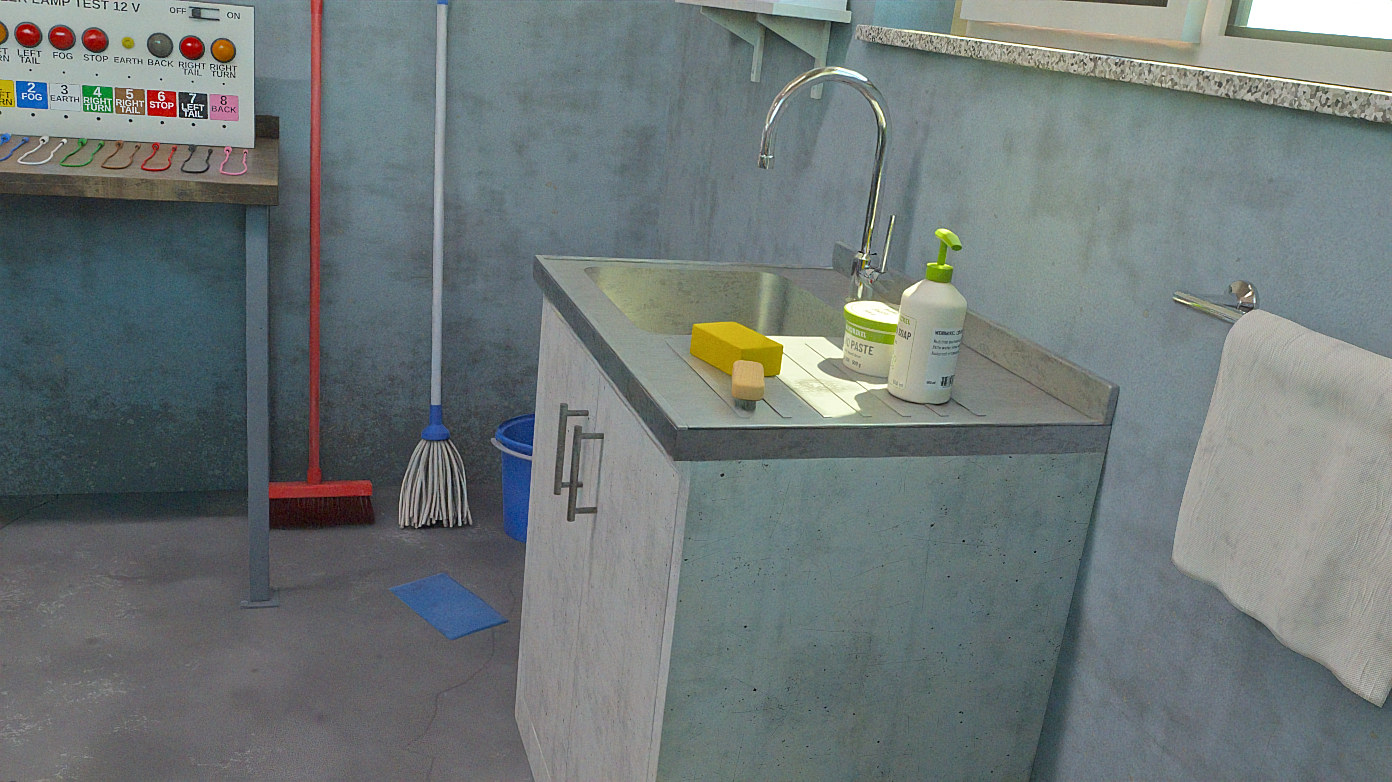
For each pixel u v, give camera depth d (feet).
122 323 9.358
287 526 9.421
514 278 10.214
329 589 8.653
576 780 5.855
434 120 9.583
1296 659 3.862
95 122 8.222
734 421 4.302
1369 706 3.597
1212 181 4.214
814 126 7.376
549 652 6.438
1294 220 3.870
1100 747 4.796
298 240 9.564
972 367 5.327
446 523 9.747
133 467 9.749
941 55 5.953
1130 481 4.629
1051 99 5.101
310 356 9.323
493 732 7.229
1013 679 5.020
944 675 4.894
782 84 7.845
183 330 9.518
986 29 6.633
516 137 9.828
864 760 4.913
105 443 9.618
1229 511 3.765
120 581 8.435
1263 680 3.993
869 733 4.872
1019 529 4.762
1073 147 4.960
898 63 6.369
